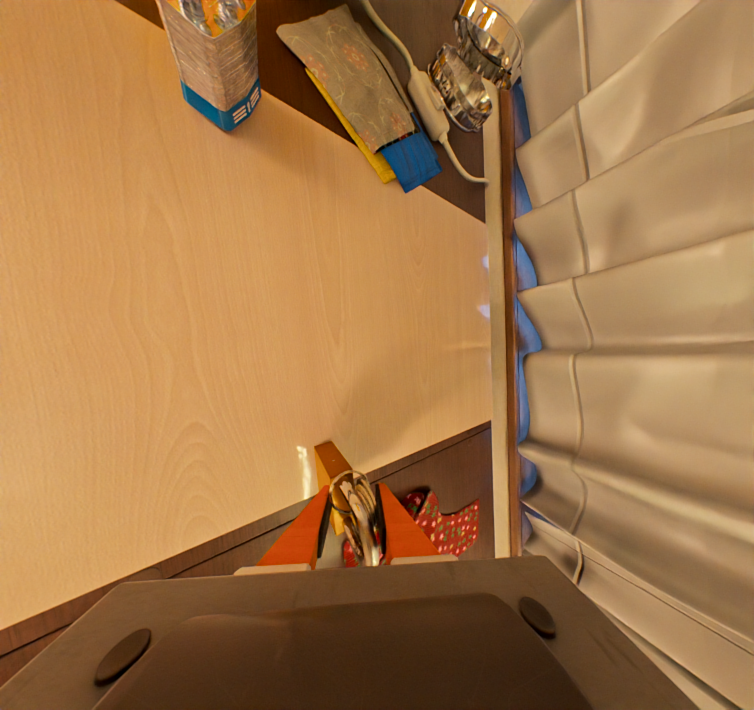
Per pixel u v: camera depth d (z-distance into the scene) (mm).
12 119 77
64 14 83
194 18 76
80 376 87
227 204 114
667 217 189
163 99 99
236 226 116
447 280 223
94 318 89
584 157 224
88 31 86
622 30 195
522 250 296
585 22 204
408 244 190
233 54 89
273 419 129
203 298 109
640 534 221
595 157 221
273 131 126
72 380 86
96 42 87
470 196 245
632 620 194
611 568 221
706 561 190
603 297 205
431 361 212
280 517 134
